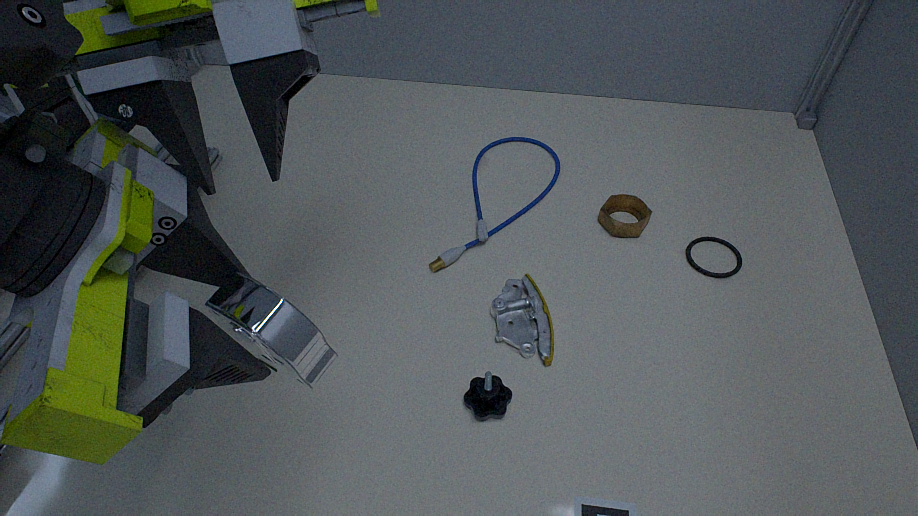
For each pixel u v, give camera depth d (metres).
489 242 0.667
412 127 0.819
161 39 0.284
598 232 0.671
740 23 0.734
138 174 0.273
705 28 0.748
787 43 0.741
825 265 0.627
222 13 0.268
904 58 0.588
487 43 0.825
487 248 0.661
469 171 0.751
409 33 0.838
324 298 0.621
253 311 0.281
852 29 0.694
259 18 0.269
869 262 0.602
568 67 0.828
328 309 0.611
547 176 0.740
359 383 0.552
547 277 0.630
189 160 0.296
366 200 0.722
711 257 0.640
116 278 0.232
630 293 0.611
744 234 0.661
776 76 0.776
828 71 0.742
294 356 0.288
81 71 0.272
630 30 0.769
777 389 0.532
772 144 0.766
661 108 0.828
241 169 0.770
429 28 0.826
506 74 0.856
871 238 0.605
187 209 0.293
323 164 0.771
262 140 0.295
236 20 0.269
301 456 0.506
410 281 0.633
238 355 0.261
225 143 0.809
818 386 0.533
